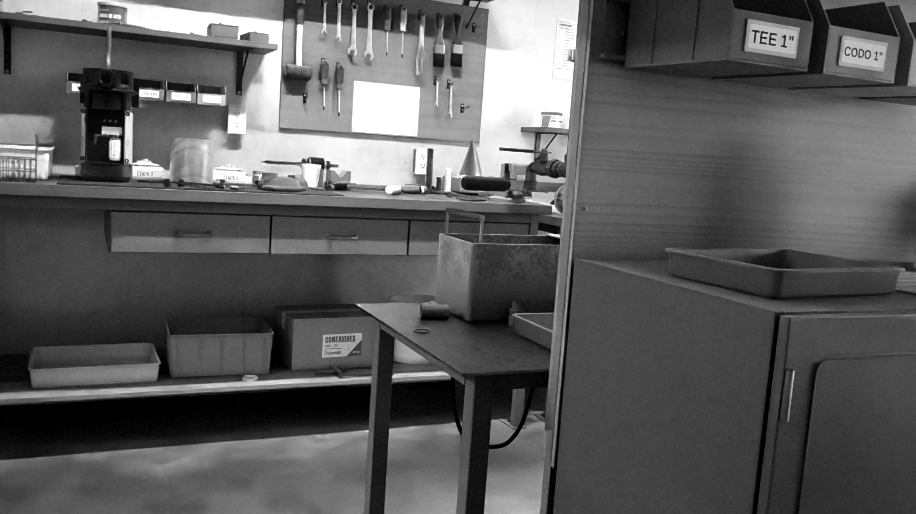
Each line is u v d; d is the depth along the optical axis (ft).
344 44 11.297
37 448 9.006
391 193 10.282
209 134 10.781
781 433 3.101
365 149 11.688
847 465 3.280
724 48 3.629
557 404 4.504
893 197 5.360
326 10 11.131
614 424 4.016
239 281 11.207
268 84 11.006
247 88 10.901
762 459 3.170
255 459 9.120
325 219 9.330
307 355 10.251
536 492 8.748
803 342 3.083
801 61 3.792
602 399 4.111
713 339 3.394
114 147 8.641
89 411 10.296
